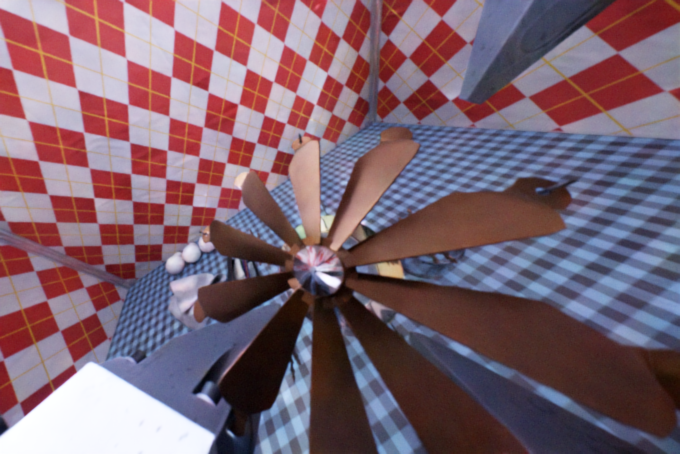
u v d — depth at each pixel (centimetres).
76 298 45.6
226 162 51.8
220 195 56.9
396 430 18.8
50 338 37.2
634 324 17.1
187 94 39.7
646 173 23.9
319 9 40.8
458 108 42.8
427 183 37.6
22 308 36.2
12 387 29.8
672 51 22.4
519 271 22.9
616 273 19.5
